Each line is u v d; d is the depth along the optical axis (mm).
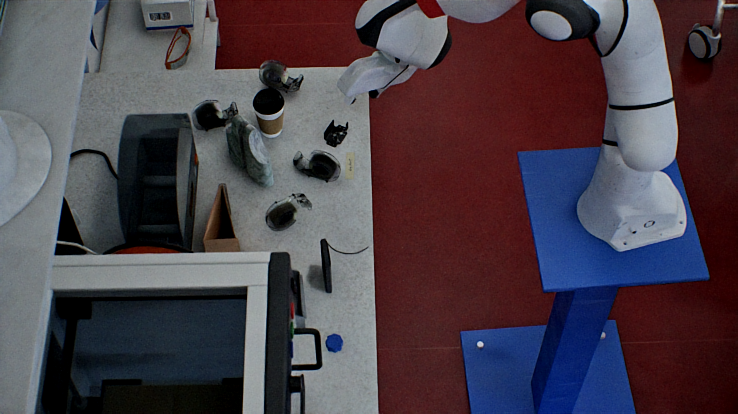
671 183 2205
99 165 2324
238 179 2303
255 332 1559
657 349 3079
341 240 2217
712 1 3858
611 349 3066
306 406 2013
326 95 2432
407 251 3265
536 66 3678
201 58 3220
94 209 2260
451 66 3677
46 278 1449
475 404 2973
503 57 3700
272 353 1539
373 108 3574
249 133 2185
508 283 3203
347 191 2285
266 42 3739
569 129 3526
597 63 3687
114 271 1616
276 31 3768
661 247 2197
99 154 2341
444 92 3613
